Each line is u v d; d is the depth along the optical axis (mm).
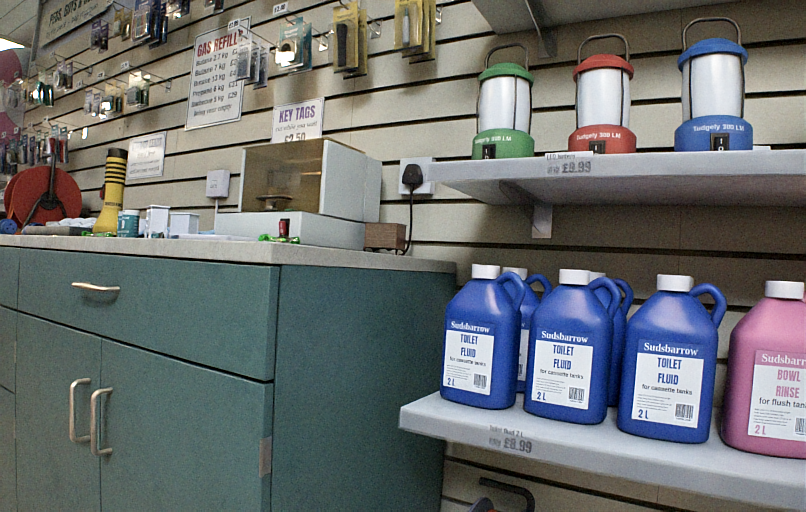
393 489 900
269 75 1465
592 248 981
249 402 615
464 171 773
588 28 981
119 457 781
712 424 726
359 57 1181
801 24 777
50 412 929
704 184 681
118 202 1059
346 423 758
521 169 725
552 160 700
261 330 607
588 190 814
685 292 664
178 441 693
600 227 962
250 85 1507
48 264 947
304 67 1266
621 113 733
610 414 776
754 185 653
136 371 755
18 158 2252
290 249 631
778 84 798
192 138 1651
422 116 1182
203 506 661
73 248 884
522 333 894
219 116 1573
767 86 808
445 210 1142
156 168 1753
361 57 1179
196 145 1637
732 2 837
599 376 708
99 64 2059
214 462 649
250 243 621
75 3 2245
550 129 1020
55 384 917
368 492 824
